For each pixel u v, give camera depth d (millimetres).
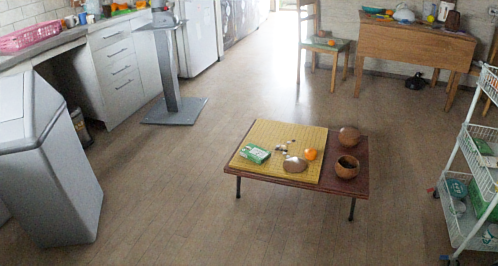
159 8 1776
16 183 855
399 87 2654
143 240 1186
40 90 881
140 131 2017
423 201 1341
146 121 2117
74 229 1058
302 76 2887
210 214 1340
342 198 1410
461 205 1085
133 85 2135
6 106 784
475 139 1048
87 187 1207
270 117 2158
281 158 1308
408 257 1062
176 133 1985
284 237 1214
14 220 1198
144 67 2229
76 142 1176
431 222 1213
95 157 1735
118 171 1615
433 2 2307
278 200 1418
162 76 2070
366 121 2081
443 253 1048
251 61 3335
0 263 950
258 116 2174
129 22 1940
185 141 1896
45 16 1672
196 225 1278
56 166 932
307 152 1274
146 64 2247
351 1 2596
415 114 2168
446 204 1100
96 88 1802
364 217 1288
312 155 1263
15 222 1187
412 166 1599
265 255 1133
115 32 1824
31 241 1099
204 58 2974
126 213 1326
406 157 1679
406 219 1250
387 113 2187
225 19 3486
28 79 821
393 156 1696
